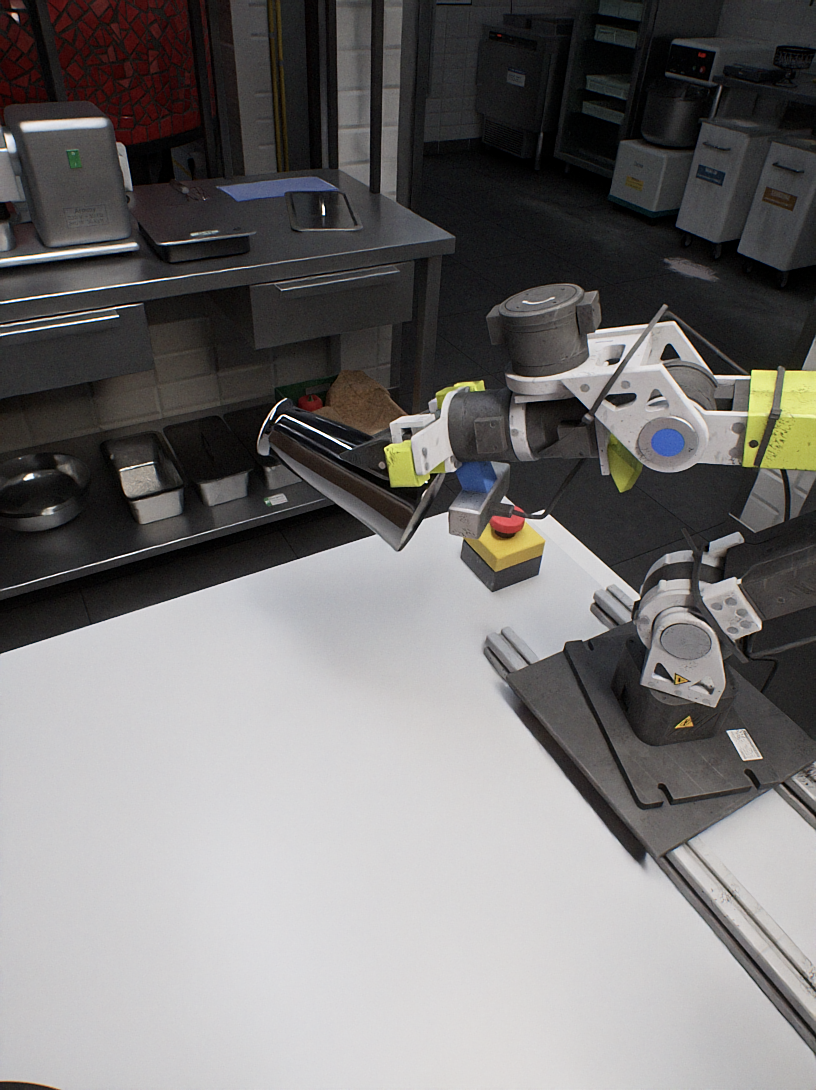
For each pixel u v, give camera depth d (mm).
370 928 568
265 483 2166
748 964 550
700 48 4491
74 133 1462
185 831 621
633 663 650
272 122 3247
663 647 595
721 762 641
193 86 2810
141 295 1546
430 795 656
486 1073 499
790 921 585
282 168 3482
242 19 2971
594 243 4615
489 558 837
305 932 563
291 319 1750
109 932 558
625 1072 503
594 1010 531
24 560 1904
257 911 574
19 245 1579
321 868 602
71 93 2448
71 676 740
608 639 746
